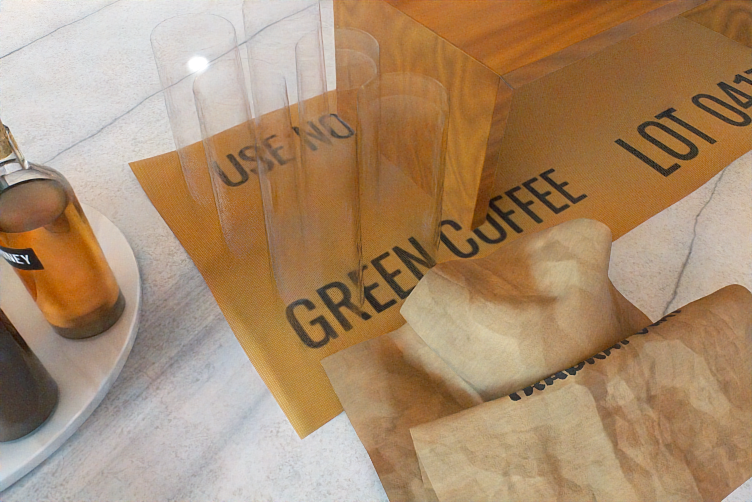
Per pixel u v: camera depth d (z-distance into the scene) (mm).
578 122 642
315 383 427
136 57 715
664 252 520
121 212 540
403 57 497
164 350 445
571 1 491
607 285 408
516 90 681
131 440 398
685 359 386
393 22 487
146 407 414
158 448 395
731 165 600
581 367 357
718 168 594
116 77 686
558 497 348
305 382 427
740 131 635
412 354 443
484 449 351
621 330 416
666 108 662
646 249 522
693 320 397
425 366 437
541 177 581
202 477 382
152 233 524
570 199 560
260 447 396
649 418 370
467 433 354
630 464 359
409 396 414
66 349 429
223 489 378
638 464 360
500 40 447
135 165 575
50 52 719
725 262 513
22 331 438
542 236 425
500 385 377
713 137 628
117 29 758
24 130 617
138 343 448
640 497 357
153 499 373
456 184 515
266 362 438
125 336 437
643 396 369
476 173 485
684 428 377
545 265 403
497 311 374
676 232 536
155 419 408
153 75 690
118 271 478
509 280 411
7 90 664
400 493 372
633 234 533
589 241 391
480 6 482
